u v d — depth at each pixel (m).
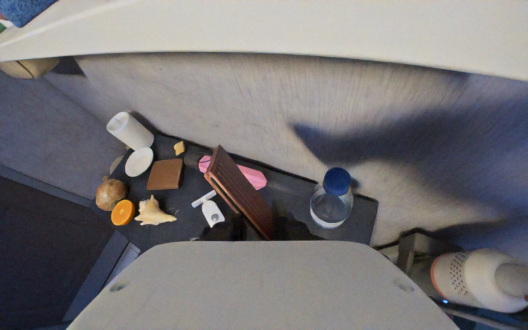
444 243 0.398
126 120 0.588
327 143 0.326
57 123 0.921
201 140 0.595
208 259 0.066
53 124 0.907
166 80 0.375
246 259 0.065
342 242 0.078
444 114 0.186
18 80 0.741
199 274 0.057
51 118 0.893
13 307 0.883
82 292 1.237
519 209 0.239
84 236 1.183
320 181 0.472
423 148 0.238
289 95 0.268
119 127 0.581
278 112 0.312
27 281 0.930
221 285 0.052
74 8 0.073
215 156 0.146
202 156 0.531
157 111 0.545
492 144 0.184
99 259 1.309
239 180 0.163
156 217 0.491
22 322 0.930
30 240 0.918
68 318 1.173
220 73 0.290
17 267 0.880
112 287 0.054
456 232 0.384
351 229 0.387
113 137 1.204
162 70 0.349
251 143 0.458
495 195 0.241
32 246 0.930
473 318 0.532
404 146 0.251
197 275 0.056
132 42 0.064
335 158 0.354
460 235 0.387
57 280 1.076
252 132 0.409
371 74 0.189
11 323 0.883
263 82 0.268
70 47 0.087
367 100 0.218
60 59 0.523
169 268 0.061
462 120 0.181
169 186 0.540
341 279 0.053
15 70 0.396
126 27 0.058
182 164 0.566
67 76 0.637
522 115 0.146
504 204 0.246
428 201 0.335
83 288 1.239
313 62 0.207
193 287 0.051
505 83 0.135
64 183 1.017
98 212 0.587
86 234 1.192
